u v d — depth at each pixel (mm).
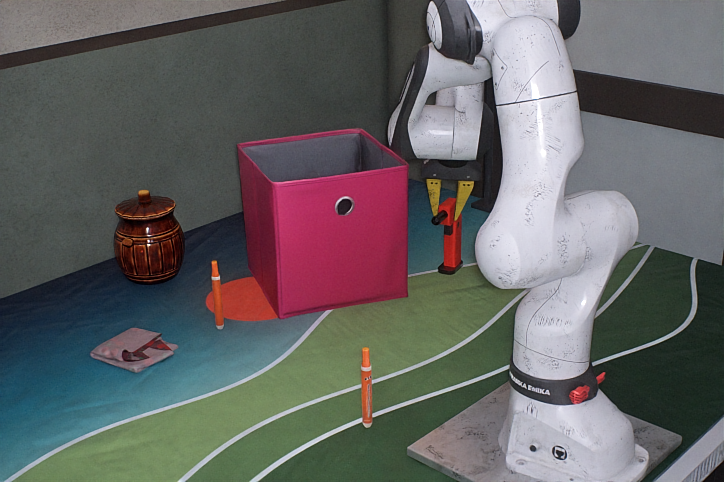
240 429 1588
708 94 2331
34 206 2202
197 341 1864
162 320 1946
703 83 2351
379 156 2048
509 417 1465
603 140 2588
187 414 1632
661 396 1648
